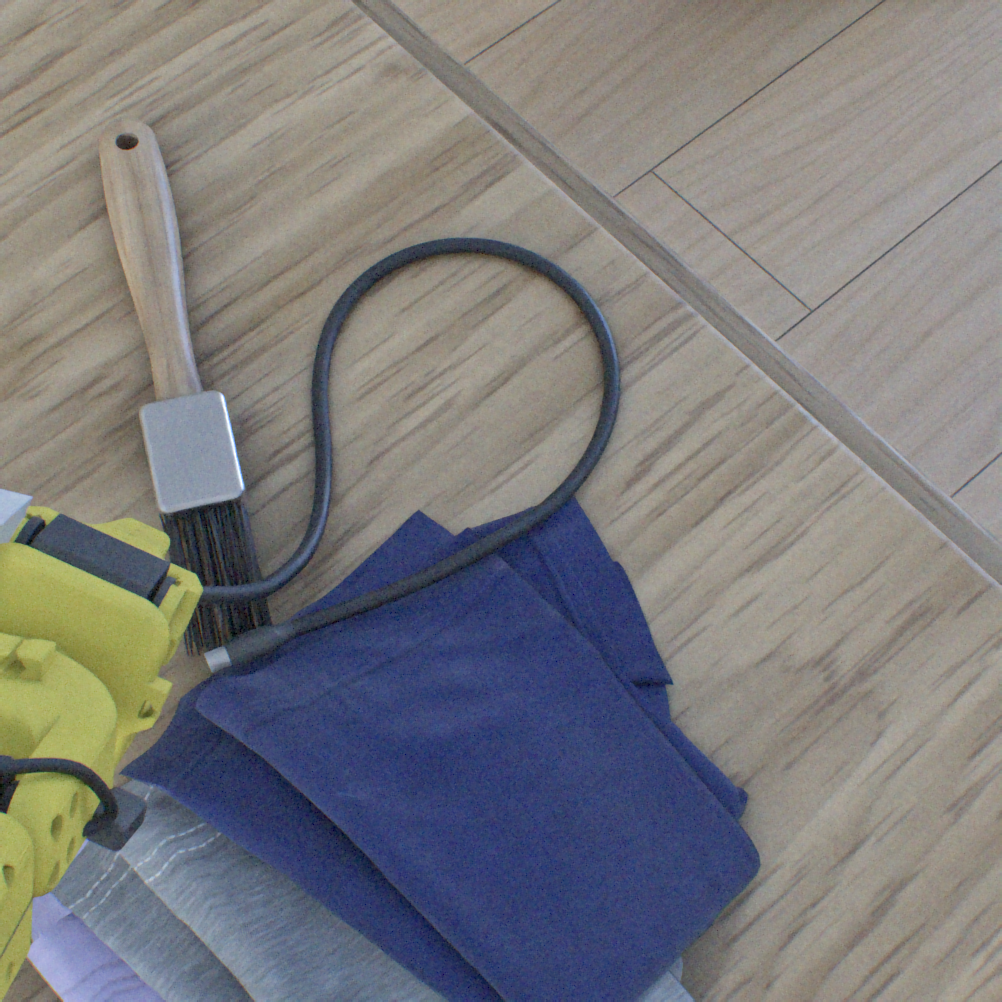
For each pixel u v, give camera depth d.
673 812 0.503
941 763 0.526
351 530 0.554
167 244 0.582
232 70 0.635
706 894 0.490
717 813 0.505
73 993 0.467
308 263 0.599
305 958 0.466
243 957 0.461
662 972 0.475
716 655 0.539
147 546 0.449
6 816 0.325
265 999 0.458
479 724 0.502
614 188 1.539
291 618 0.538
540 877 0.478
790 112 1.583
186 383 0.558
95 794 0.367
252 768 0.487
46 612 0.405
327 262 0.599
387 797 0.479
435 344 0.586
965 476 1.422
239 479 0.542
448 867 0.470
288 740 0.482
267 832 0.474
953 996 0.496
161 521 0.538
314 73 0.635
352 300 0.587
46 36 0.639
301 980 0.460
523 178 0.618
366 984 0.466
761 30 1.624
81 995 0.466
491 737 0.499
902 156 1.565
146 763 0.495
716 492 0.565
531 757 0.498
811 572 0.553
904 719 0.532
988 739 0.530
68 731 0.365
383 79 0.635
